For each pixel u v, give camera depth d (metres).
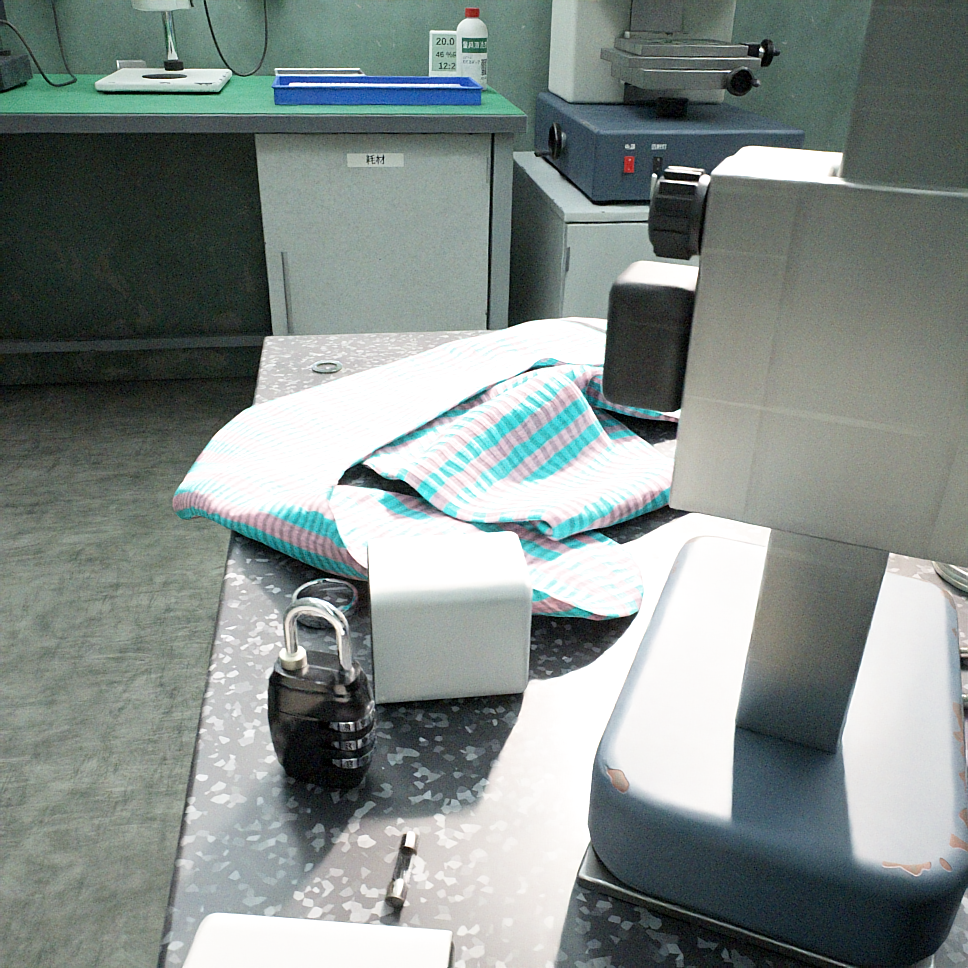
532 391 0.428
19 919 1.179
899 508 0.198
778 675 0.235
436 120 1.825
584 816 0.266
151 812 1.332
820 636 0.226
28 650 1.637
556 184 2.149
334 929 0.183
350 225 1.925
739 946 0.232
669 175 0.194
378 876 0.247
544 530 0.384
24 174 2.395
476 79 2.122
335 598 0.355
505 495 0.408
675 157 1.925
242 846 0.255
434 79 2.080
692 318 0.197
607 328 0.211
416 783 0.276
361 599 0.355
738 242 0.187
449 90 1.918
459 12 2.364
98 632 1.684
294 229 1.912
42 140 2.365
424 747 0.289
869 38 0.170
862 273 0.181
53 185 2.417
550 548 0.376
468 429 0.416
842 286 0.183
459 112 1.838
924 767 0.236
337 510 0.404
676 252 0.197
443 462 0.406
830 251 0.181
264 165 1.846
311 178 1.870
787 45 2.516
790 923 0.221
